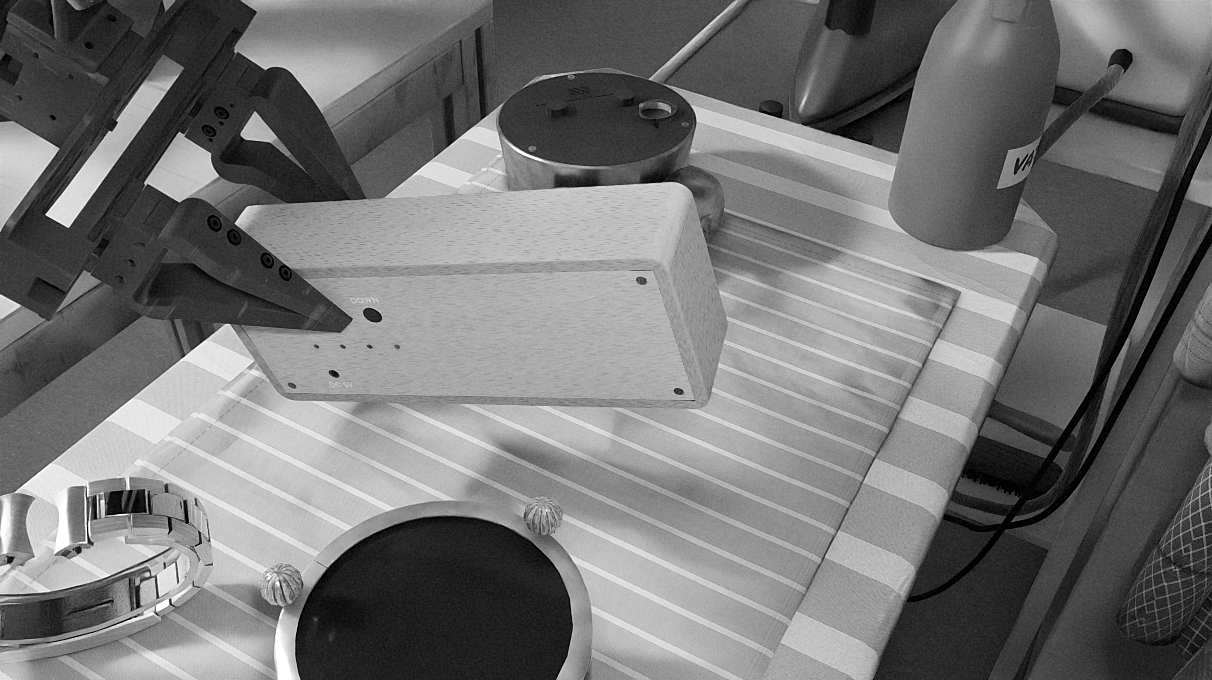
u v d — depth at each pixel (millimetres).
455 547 397
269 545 487
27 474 1681
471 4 817
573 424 545
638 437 540
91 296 597
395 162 2324
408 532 401
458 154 725
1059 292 2055
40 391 1810
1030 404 1391
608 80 680
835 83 777
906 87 834
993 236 656
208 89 423
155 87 720
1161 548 533
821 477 523
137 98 709
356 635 370
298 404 551
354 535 398
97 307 604
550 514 390
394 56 757
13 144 667
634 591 474
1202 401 1014
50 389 1814
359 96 731
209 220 383
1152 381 1036
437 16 802
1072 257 2134
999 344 600
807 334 598
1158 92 927
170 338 1331
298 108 432
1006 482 1282
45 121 390
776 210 686
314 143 435
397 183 2268
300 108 433
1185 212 1349
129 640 451
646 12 2857
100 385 1823
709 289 414
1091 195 2290
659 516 504
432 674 360
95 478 517
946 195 636
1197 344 588
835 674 450
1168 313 962
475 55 832
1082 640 1271
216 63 423
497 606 380
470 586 385
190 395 558
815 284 629
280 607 464
